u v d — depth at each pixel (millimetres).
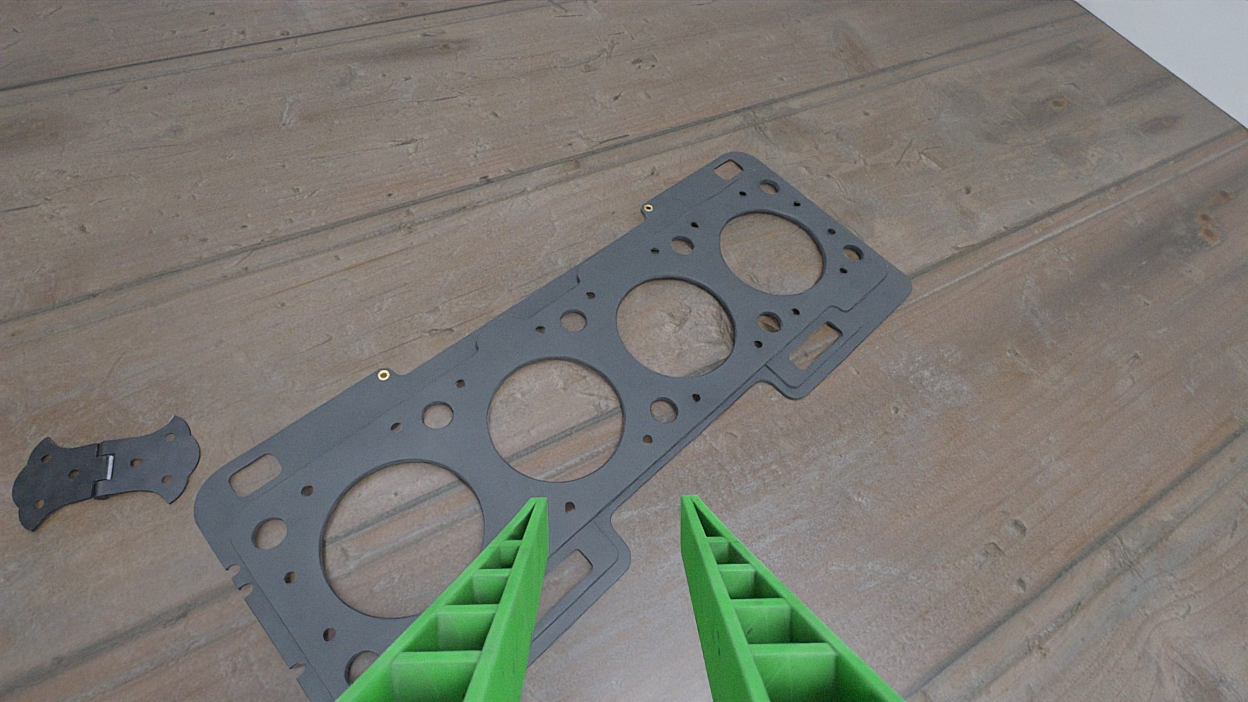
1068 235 510
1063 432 410
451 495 334
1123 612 353
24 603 283
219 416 338
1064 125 589
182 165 420
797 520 354
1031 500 381
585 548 324
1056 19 690
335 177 434
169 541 304
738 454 370
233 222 403
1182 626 354
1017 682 326
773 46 588
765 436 378
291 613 289
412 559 315
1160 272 503
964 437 398
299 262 395
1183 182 569
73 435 323
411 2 545
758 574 111
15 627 278
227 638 287
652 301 418
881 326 434
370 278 396
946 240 487
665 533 340
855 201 495
